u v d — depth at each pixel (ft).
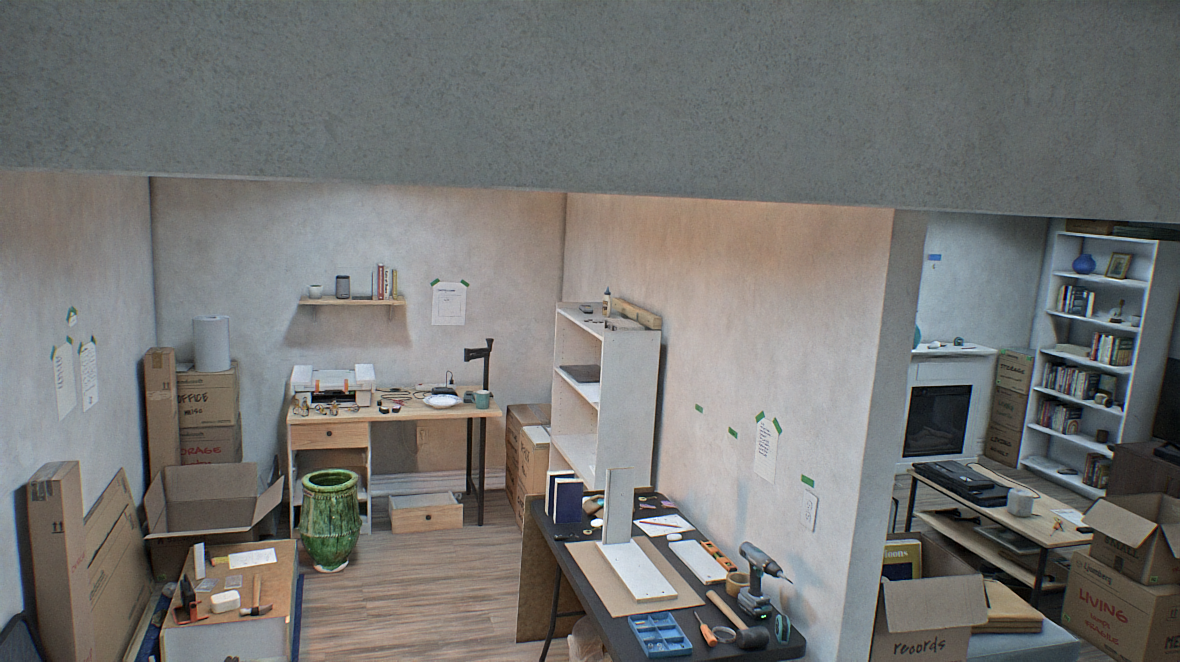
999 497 14.097
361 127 1.977
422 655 11.260
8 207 8.254
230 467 14.095
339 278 15.238
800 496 8.199
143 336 13.923
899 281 6.929
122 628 10.956
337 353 15.972
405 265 16.014
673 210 11.315
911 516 15.910
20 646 8.259
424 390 16.203
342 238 15.557
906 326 7.047
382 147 2.001
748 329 9.245
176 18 1.812
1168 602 11.347
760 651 7.650
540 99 2.091
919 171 2.473
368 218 15.623
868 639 7.664
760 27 2.226
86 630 9.107
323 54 1.918
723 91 2.233
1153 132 2.718
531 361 17.192
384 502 16.418
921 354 18.943
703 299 10.396
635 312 12.421
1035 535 12.927
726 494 9.795
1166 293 17.060
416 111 2.007
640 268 12.583
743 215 9.339
